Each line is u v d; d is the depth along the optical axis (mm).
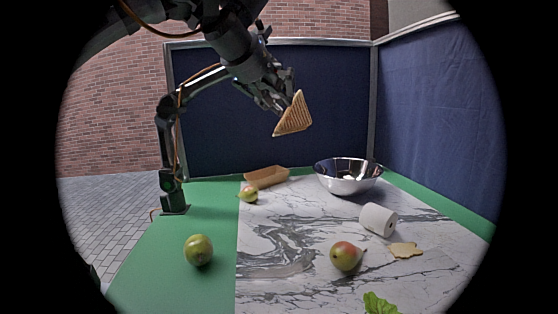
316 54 1027
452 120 672
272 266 465
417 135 854
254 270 455
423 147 822
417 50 782
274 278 430
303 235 573
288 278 428
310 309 352
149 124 3759
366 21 3838
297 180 976
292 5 3575
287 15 3614
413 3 856
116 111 3588
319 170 889
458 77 619
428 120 782
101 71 3341
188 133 1021
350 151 1209
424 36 731
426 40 724
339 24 3787
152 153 3912
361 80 1103
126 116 3646
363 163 891
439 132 733
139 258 489
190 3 220
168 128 658
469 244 454
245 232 599
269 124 1079
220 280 429
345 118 1145
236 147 1081
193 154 1054
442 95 698
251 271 452
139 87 3552
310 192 842
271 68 336
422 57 766
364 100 1137
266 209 725
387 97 1027
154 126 3784
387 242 516
